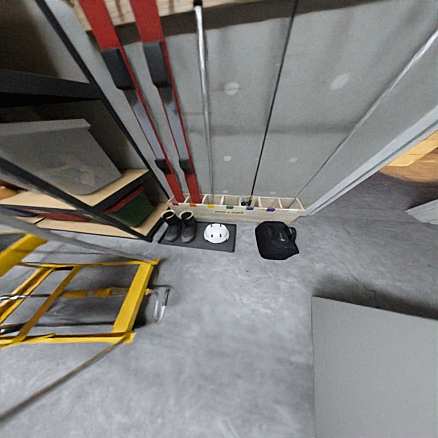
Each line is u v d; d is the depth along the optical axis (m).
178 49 0.363
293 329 0.528
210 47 0.353
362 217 1.017
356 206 1.127
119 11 0.314
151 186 1.000
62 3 0.322
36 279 0.654
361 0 0.270
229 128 0.536
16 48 0.407
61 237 0.270
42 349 0.518
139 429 0.376
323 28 0.304
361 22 0.291
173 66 0.395
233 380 0.436
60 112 0.572
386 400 0.270
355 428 0.292
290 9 0.289
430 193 1.225
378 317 0.345
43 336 0.451
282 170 0.692
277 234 0.660
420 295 0.597
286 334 0.517
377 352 0.316
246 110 0.471
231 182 0.833
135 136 0.629
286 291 0.637
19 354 0.510
